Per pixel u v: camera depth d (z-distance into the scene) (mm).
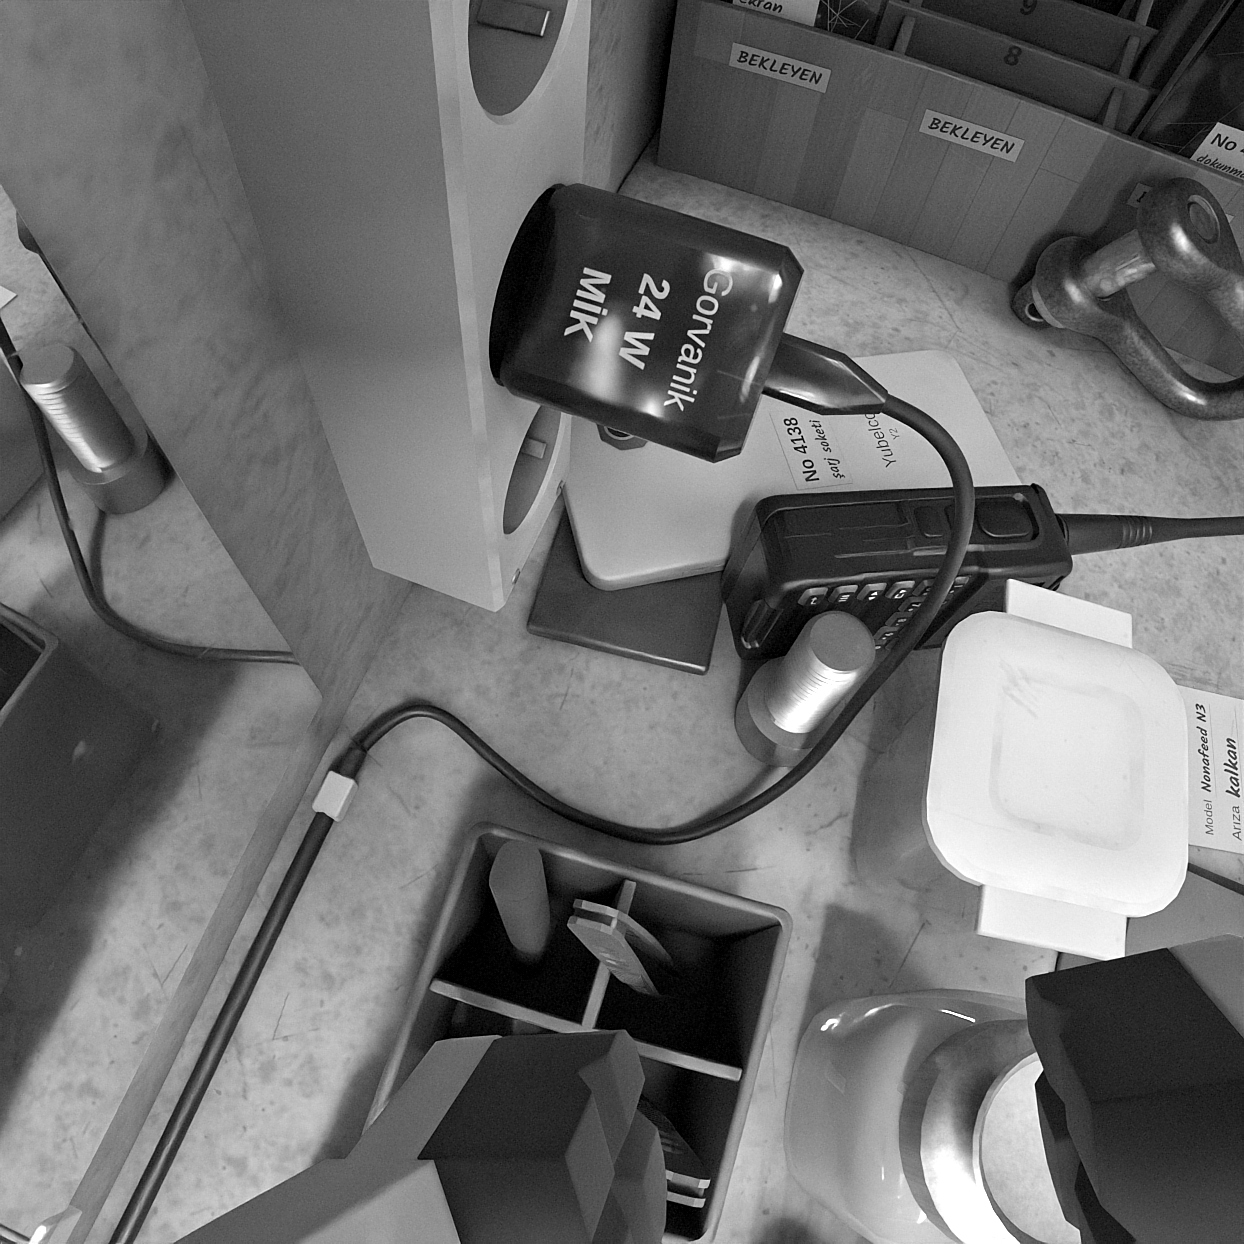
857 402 159
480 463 181
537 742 272
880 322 362
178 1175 209
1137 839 183
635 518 291
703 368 153
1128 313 335
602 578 282
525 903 115
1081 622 208
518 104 128
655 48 358
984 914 175
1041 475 334
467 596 243
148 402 129
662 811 265
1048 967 252
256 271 143
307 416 180
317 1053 227
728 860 261
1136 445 347
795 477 303
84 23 90
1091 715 197
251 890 238
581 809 264
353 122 112
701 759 274
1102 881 178
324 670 240
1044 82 315
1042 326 365
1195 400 344
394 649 281
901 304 369
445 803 261
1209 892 253
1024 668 199
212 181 122
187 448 143
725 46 331
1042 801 187
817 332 356
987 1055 163
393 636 283
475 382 158
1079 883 178
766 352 152
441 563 230
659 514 293
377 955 240
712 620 288
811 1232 216
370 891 248
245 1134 216
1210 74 271
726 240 146
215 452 152
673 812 266
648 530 290
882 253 383
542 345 157
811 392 160
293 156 121
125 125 101
